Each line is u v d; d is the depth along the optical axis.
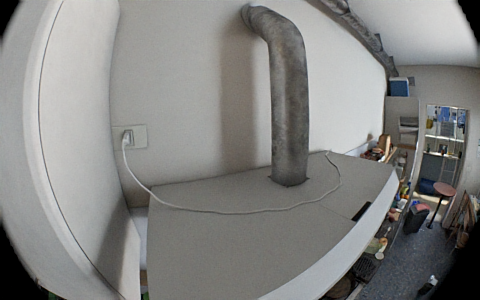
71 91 0.162
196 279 0.152
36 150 0.073
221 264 0.186
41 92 0.080
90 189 0.207
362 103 1.098
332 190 0.379
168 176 0.485
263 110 0.624
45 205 0.072
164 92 0.455
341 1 0.594
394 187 0.367
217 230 0.273
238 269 0.176
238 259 0.197
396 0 0.419
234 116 0.571
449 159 1.131
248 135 0.605
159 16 0.404
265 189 0.445
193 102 0.501
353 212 0.267
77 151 0.183
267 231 0.264
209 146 0.541
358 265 0.565
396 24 0.694
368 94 1.176
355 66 1.008
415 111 1.113
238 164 0.598
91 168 0.230
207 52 0.501
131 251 0.302
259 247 0.223
